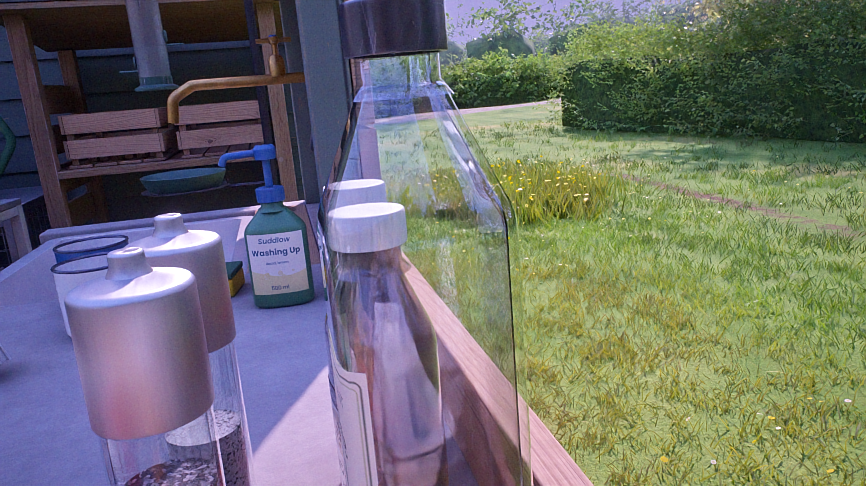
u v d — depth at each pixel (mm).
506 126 18370
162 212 2452
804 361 3288
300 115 1489
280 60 1186
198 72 2383
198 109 1992
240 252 1156
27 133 2304
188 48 2358
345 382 209
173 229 349
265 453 484
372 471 212
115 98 2345
